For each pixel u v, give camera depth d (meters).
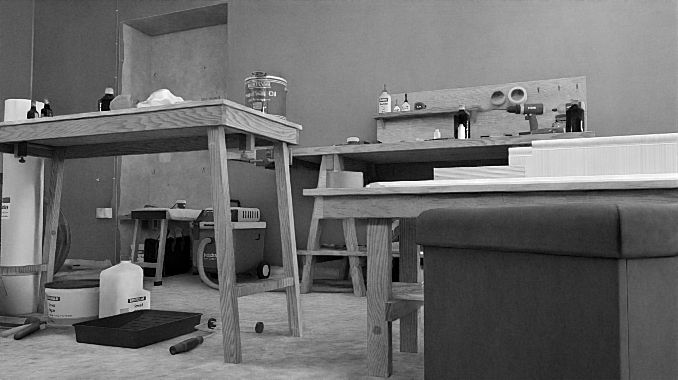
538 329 0.806
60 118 1.927
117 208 4.815
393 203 1.476
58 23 5.183
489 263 0.902
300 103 4.139
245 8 4.369
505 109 3.219
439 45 3.740
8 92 5.071
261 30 4.301
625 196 1.260
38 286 2.607
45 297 2.549
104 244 4.840
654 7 3.244
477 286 0.927
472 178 1.432
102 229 4.857
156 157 5.152
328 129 4.039
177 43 5.114
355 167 3.520
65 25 5.146
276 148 2.100
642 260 0.715
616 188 1.245
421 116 3.682
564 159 1.566
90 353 1.784
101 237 4.857
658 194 1.234
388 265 1.518
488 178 1.418
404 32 3.842
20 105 2.563
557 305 0.776
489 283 0.901
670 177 1.226
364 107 3.935
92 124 1.880
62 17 5.166
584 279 0.737
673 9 3.205
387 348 1.505
